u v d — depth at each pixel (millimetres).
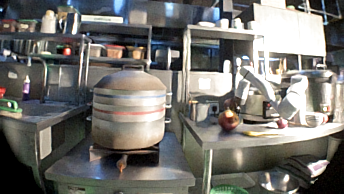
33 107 1101
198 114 1121
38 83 1319
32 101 1183
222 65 2100
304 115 1027
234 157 1479
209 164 767
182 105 1408
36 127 654
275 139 801
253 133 856
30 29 1222
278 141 802
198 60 7117
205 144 750
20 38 1261
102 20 1561
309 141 1610
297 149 1579
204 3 4879
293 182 1057
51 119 780
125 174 728
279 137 805
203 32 1409
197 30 1359
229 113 915
